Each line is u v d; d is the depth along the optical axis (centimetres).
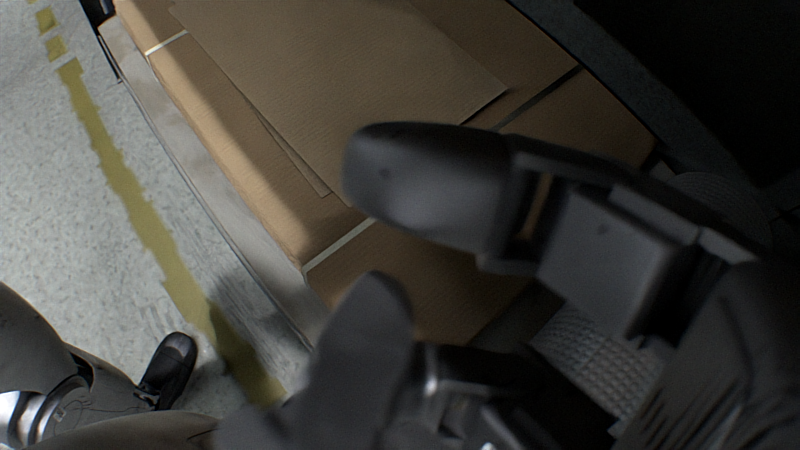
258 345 75.4
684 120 77.4
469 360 11.5
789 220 67.7
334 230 60.3
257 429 5.1
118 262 77.1
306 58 70.2
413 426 6.0
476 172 8.5
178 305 75.9
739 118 66.9
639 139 74.7
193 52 69.6
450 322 57.4
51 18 99.1
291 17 73.7
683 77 72.3
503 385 10.8
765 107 61.5
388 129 9.0
